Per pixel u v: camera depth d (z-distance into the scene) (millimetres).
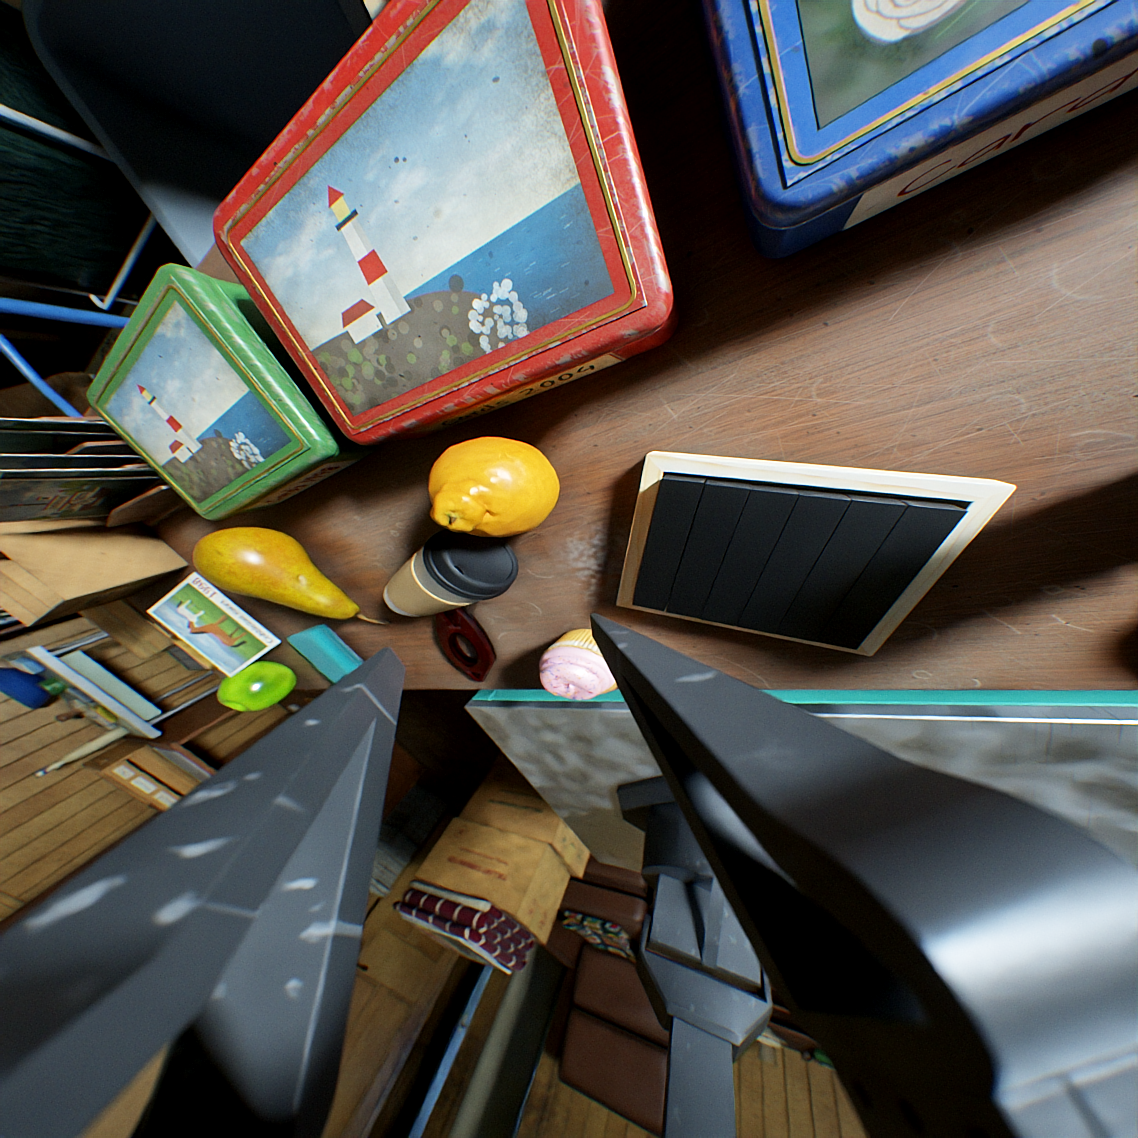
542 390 194
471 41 106
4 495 278
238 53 524
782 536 180
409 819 2647
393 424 189
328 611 339
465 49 108
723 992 294
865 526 166
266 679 493
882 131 93
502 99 111
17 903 1483
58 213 601
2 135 493
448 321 151
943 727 264
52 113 539
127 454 319
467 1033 2978
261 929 54
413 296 150
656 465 190
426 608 265
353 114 124
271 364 202
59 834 1602
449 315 150
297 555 327
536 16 100
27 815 1550
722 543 192
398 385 175
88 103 485
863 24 85
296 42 529
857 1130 1591
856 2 84
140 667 1912
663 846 382
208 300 185
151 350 212
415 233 138
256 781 51
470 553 238
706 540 194
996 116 90
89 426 286
